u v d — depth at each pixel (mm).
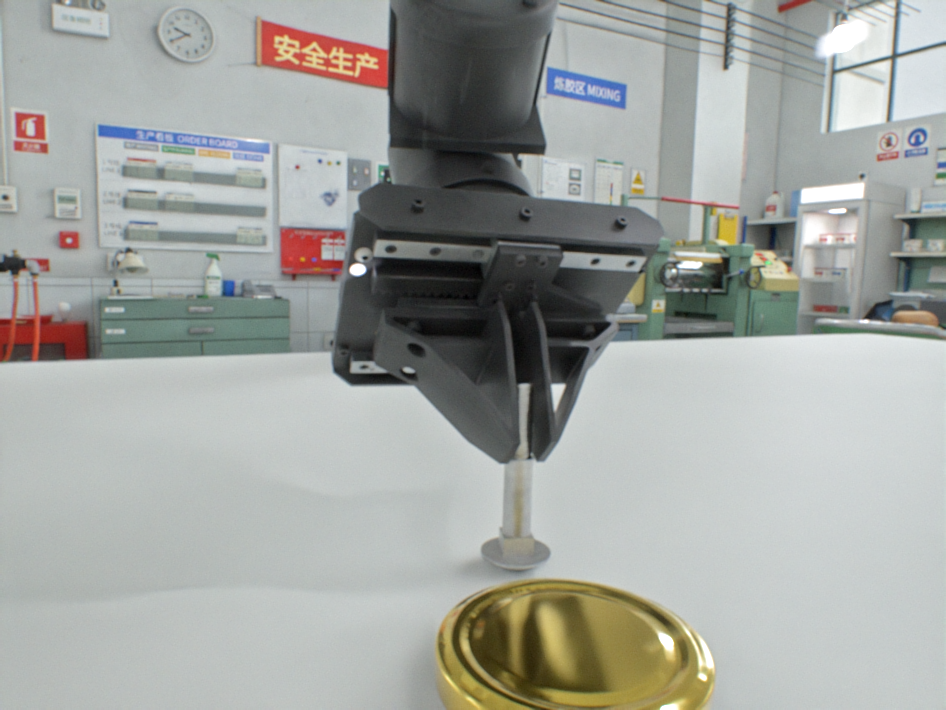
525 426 214
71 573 206
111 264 3509
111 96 3449
